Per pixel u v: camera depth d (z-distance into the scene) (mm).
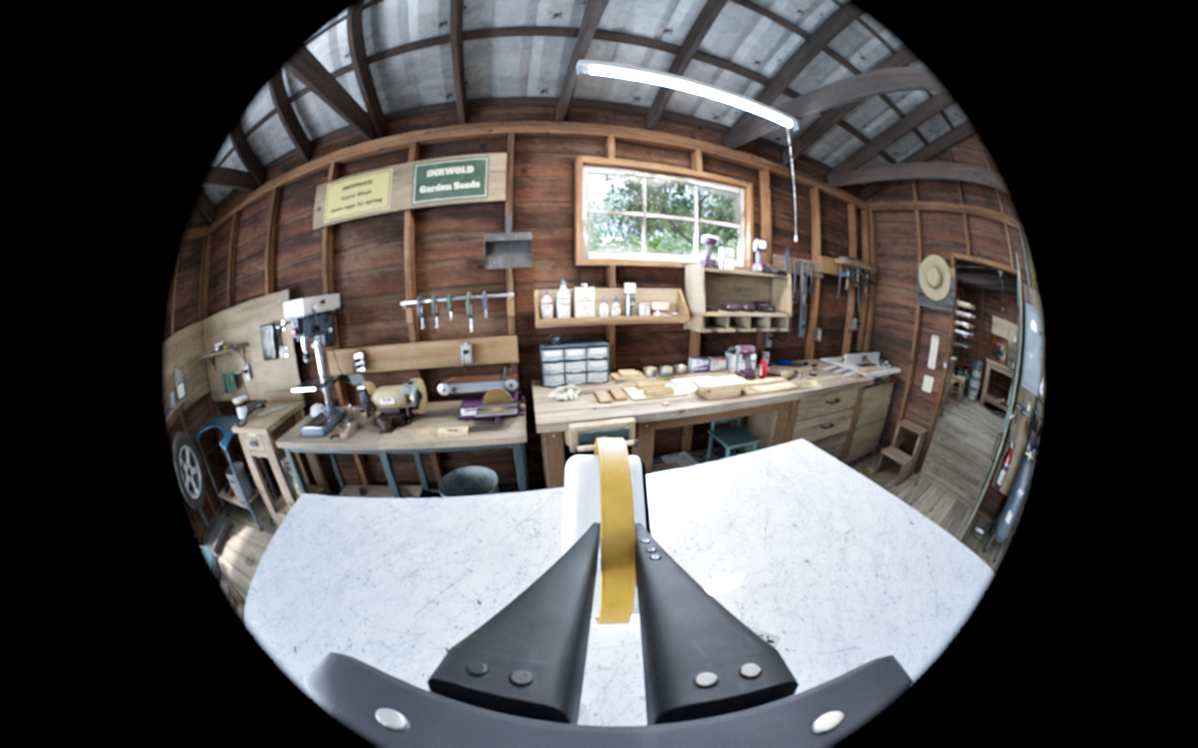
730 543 684
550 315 1796
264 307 1333
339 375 1655
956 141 782
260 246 1268
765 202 2054
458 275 1780
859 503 732
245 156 670
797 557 599
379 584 495
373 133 1294
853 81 735
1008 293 2038
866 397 2123
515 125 1535
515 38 1044
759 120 1511
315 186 1328
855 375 1999
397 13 531
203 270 915
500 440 1437
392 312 1725
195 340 927
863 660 258
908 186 1759
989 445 1815
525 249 1724
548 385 1832
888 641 265
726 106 1653
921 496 1654
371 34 597
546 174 1746
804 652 348
